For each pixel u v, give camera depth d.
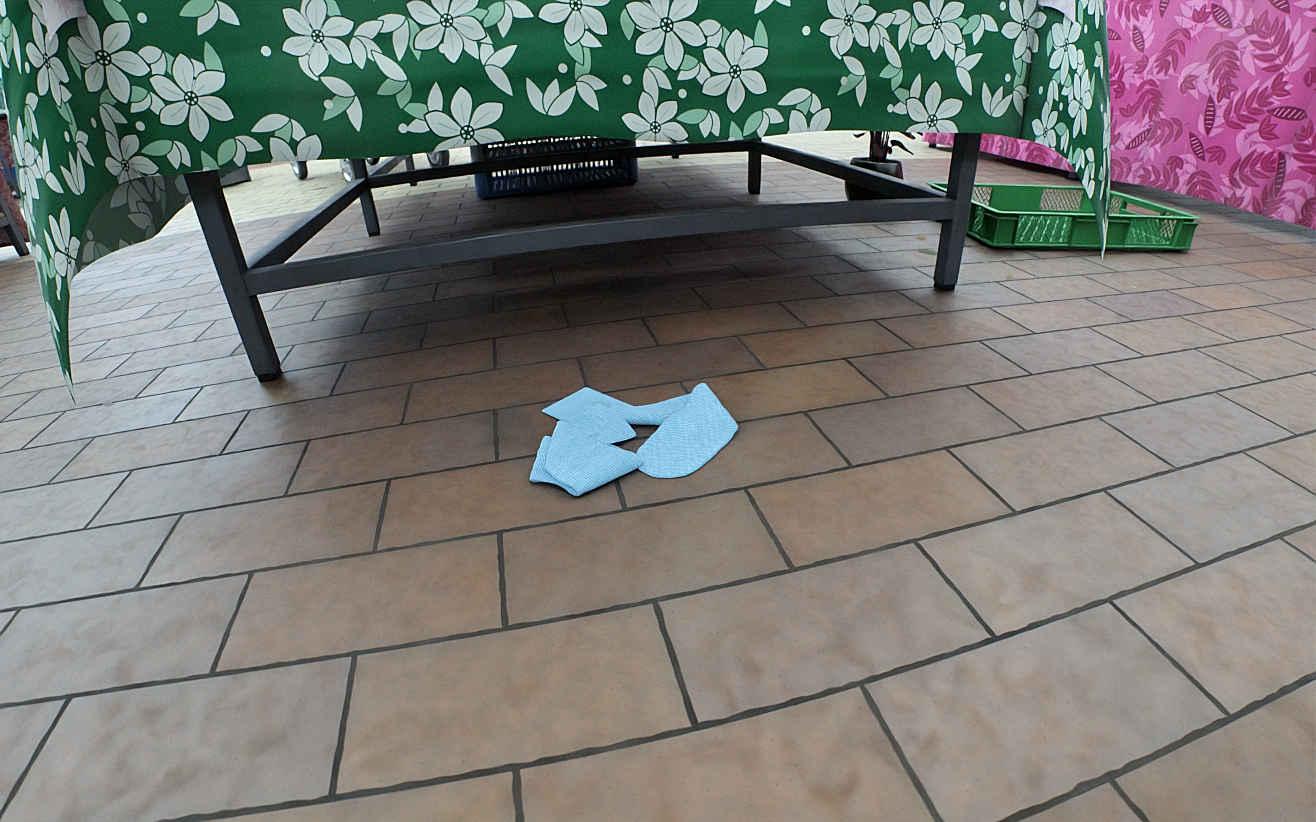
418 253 0.860
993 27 0.806
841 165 1.375
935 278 1.120
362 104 0.689
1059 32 0.792
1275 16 1.453
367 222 1.709
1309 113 1.428
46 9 0.518
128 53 0.596
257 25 0.618
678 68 0.761
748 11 0.742
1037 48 0.833
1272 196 1.568
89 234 0.657
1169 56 1.784
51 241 0.568
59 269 0.578
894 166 1.632
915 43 0.806
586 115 0.762
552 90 0.738
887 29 0.784
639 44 0.734
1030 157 2.468
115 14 0.575
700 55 0.759
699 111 0.795
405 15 0.657
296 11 0.621
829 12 0.753
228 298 0.818
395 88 0.693
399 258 0.857
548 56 0.717
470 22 0.679
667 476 0.642
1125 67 1.951
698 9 0.730
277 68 0.645
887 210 0.997
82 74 0.568
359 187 1.555
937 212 1.020
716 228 0.949
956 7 0.789
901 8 0.775
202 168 0.670
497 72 0.714
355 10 0.637
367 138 0.710
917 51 0.813
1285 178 1.518
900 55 0.809
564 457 0.648
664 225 0.928
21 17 0.501
